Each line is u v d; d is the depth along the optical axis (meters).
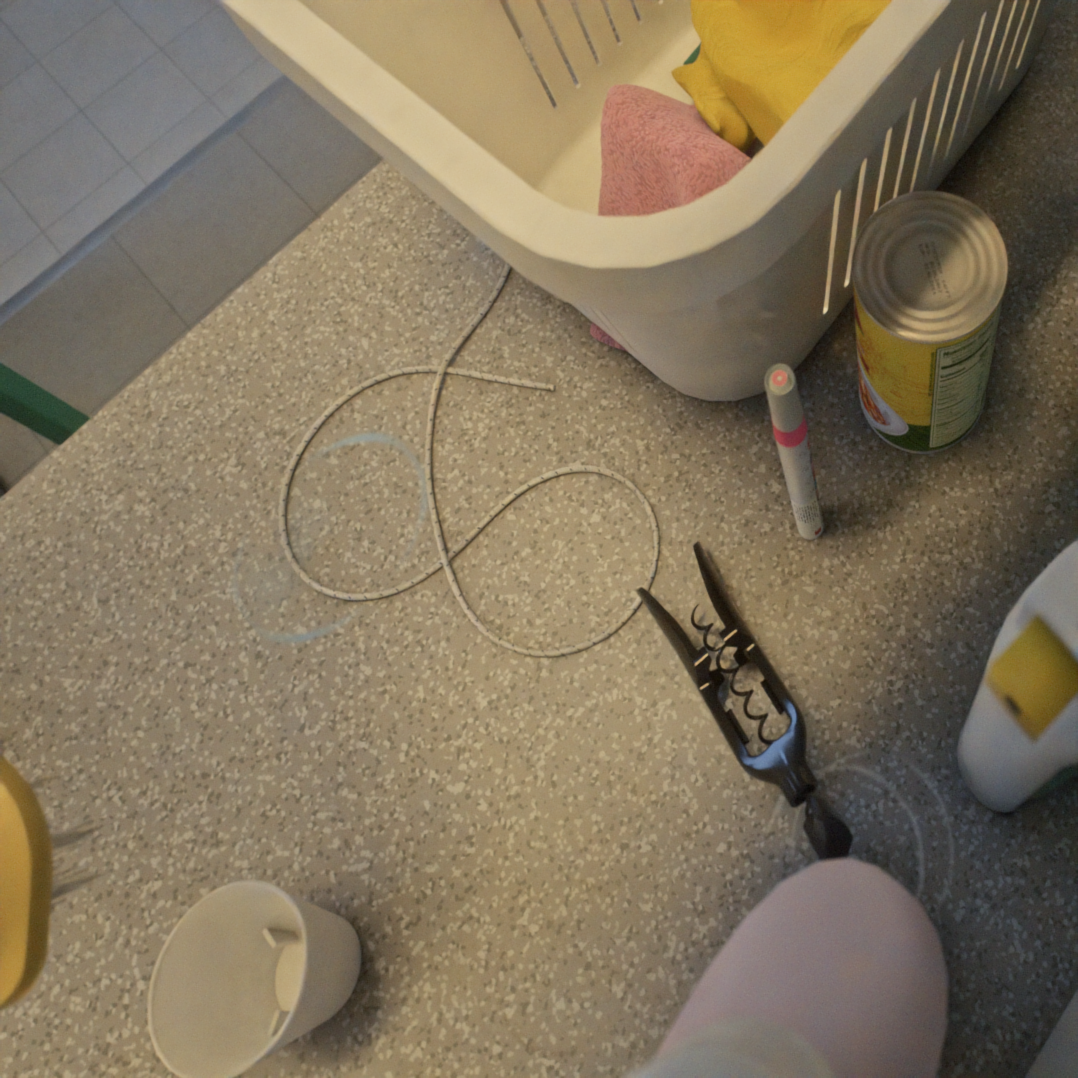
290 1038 0.354
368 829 0.421
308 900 0.411
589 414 0.495
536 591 0.460
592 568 0.463
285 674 0.450
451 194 0.303
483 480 0.484
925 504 0.468
